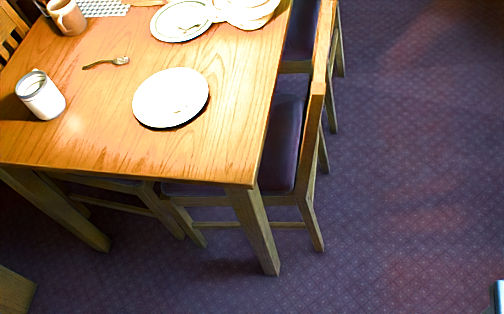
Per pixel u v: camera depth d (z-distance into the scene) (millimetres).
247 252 1461
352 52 1941
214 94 906
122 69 1005
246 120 849
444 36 1906
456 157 1540
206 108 886
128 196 1681
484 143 1553
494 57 1787
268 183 1089
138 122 895
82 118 930
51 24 1178
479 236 1358
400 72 1823
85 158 861
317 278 1370
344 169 1589
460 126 1614
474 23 1927
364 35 1993
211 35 1023
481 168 1497
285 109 1219
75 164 856
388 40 1948
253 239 1111
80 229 1371
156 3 1129
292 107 1224
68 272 1529
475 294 1255
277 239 1470
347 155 1623
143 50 1033
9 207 1750
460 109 1660
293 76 1916
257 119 846
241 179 769
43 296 1487
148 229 1579
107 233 1598
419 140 1609
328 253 1412
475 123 1610
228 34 1015
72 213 1324
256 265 1429
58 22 1036
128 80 978
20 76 1062
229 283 1408
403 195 1489
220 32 1024
